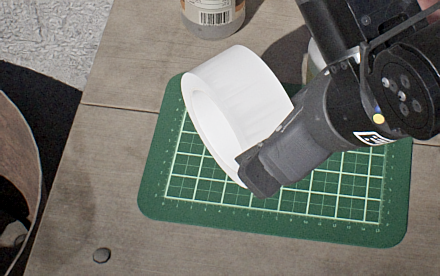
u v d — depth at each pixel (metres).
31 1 1.493
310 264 0.948
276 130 0.796
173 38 1.141
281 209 0.986
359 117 0.722
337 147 0.774
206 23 1.111
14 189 1.646
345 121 0.736
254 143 0.866
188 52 1.127
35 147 1.407
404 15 0.705
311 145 0.783
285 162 0.784
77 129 1.055
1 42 1.560
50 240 0.965
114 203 0.994
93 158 1.030
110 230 0.973
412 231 0.972
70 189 1.005
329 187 1.003
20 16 1.516
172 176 1.012
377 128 0.716
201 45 1.134
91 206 0.991
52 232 0.971
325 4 0.713
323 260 0.951
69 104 1.630
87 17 1.497
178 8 1.173
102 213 0.986
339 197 0.995
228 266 0.947
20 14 1.514
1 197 1.696
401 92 0.651
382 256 0.953
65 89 1.608
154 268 0.945
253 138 0.865
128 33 1.147
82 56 1.553
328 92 0.752
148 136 1.049
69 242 0.963
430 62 0.630
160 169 1.018
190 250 0.958
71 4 1.484
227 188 1.002
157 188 1.002
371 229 0.970
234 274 0.941
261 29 1.151
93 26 1.507
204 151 1.033
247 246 0.961
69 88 1.605
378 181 1.007
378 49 0.690
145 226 0.976
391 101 0.666
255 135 0.866
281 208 0.986
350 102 0.726
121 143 1.043
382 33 0.702
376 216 0.980
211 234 0.970
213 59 0.909
